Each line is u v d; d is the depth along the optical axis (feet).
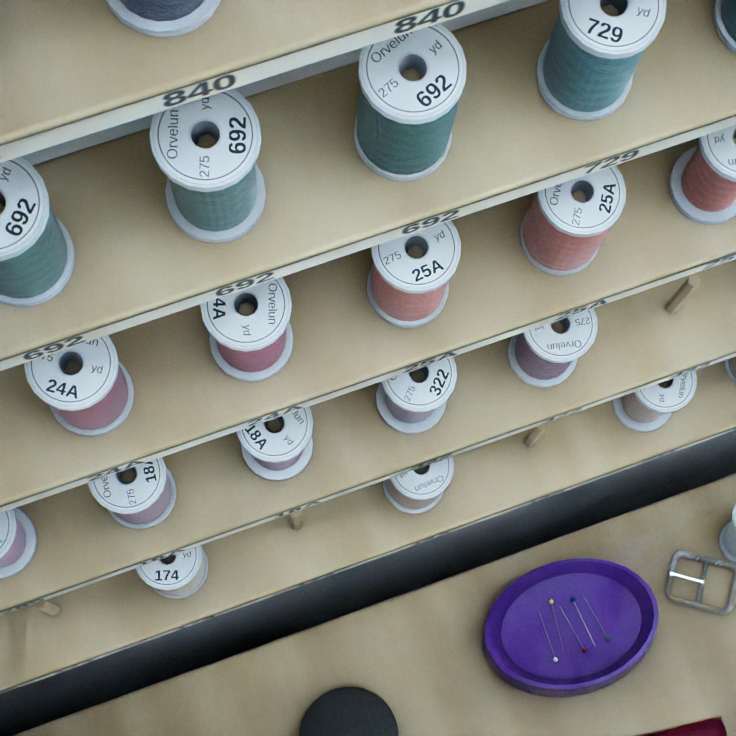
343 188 1.653
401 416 2.257
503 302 1.992
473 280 1.994
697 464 3.720
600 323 2.345
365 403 2.302
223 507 2.263
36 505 2.246
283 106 1.664
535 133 1.677
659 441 2.666
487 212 2.011
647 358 2.340
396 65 1.499
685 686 3.340
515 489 2.636
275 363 1.948
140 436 1.934
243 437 2.109
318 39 1.324
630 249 2.014
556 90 1.655
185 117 1.477
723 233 2.026
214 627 3.507
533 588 3.359
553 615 3.343
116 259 1.625
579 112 1.672
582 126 1.681
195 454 2.273
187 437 1.938
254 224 1.637
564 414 2.332
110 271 1.622
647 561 3.437
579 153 1.676
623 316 2.349
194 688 3.345
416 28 1.364
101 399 1.776
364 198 1.652
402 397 2.132
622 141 1.681
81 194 1.634
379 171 1.647
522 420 2.312
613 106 1.675
